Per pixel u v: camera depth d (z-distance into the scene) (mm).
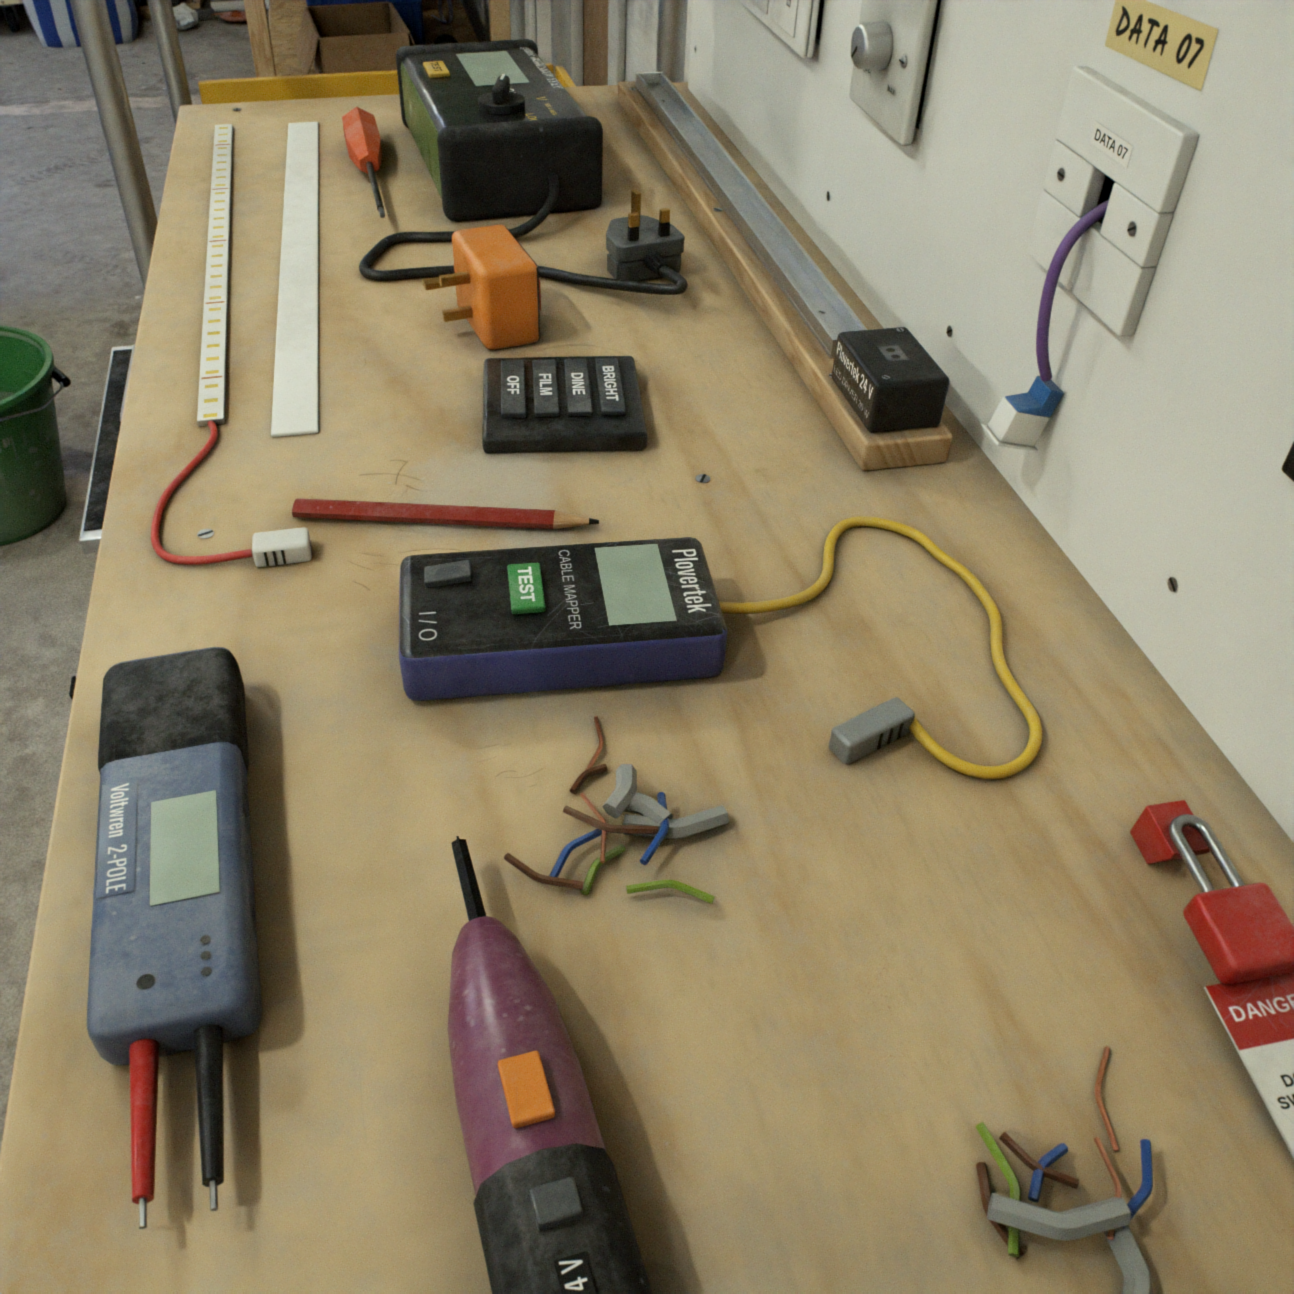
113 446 1678
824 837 441
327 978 389
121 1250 322
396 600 533
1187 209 457
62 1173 337
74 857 421
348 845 430
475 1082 331
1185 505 483
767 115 900
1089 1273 327
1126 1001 393
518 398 640
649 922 410
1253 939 387
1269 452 432
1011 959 404
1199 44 436
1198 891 428
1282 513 430
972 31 593
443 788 452
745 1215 337
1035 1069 374
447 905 412
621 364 678
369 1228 330
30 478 1868
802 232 855
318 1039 373
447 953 398
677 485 609
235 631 514
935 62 635
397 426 641
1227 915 392
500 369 669
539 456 624
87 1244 323
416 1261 324
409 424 643
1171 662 506
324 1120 353
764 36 883
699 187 865
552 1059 334
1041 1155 353
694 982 393
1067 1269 328
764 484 612
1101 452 536
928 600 547
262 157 931
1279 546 433
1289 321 413
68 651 1737
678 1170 346
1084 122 500
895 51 652
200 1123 335
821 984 394
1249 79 415
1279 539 433
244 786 430
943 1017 386
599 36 2532
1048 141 542
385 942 400
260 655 503
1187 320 466
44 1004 377
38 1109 351
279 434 629
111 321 2499
